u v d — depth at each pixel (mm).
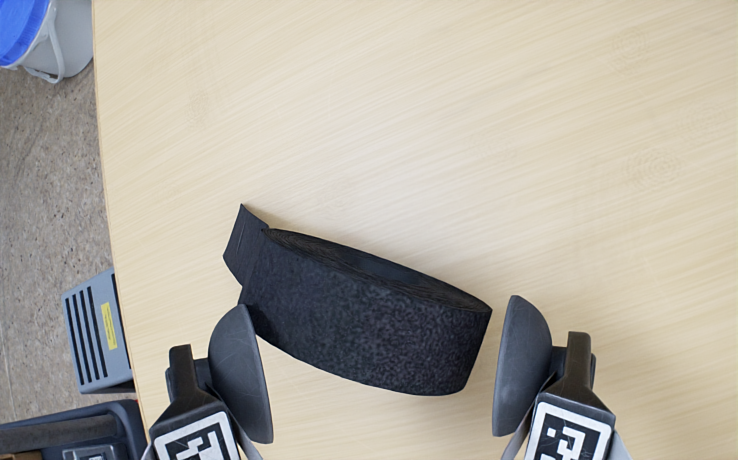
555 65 203
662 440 173
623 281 185
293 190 247
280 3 262
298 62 253
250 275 170
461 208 214
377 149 232
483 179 211
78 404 1417
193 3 289
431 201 219
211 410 126
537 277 199
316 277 148
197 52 283
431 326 148
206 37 281
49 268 1521
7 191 1678
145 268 284
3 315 1629
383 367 146
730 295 168
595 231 191
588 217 193
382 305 144
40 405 1502
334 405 229
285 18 260
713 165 174
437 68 223
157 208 283
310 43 252
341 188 237
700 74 178
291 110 252
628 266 185
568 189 197
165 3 300
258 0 269
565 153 198
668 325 177
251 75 265
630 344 182
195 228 270
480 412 203
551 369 148
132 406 630
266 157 256
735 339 166
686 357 173
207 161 271
